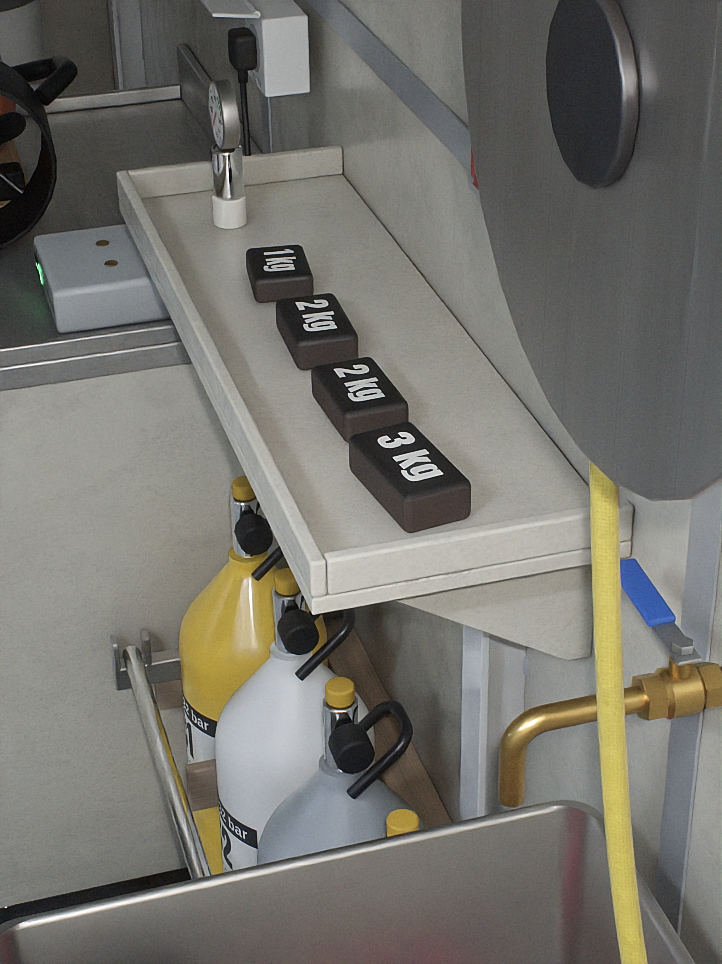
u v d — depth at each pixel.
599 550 0.990
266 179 1.881
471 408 1.462
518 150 0.819
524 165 0.815
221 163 1.748
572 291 0.783
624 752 1.040
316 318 1.541
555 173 0.780
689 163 0.652
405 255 1.724
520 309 0.851
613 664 1.016
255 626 1.995
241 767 1.855
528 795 1.633
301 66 1.904
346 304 1.633
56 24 3.210
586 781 1.474
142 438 2.046
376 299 1.641
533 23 0.777
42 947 1.252
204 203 1.841
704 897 1.272
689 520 1.191
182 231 1.781
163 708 2.199
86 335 1.962
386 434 1.359
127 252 2.070
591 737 1.445
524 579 1.353
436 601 1.339
